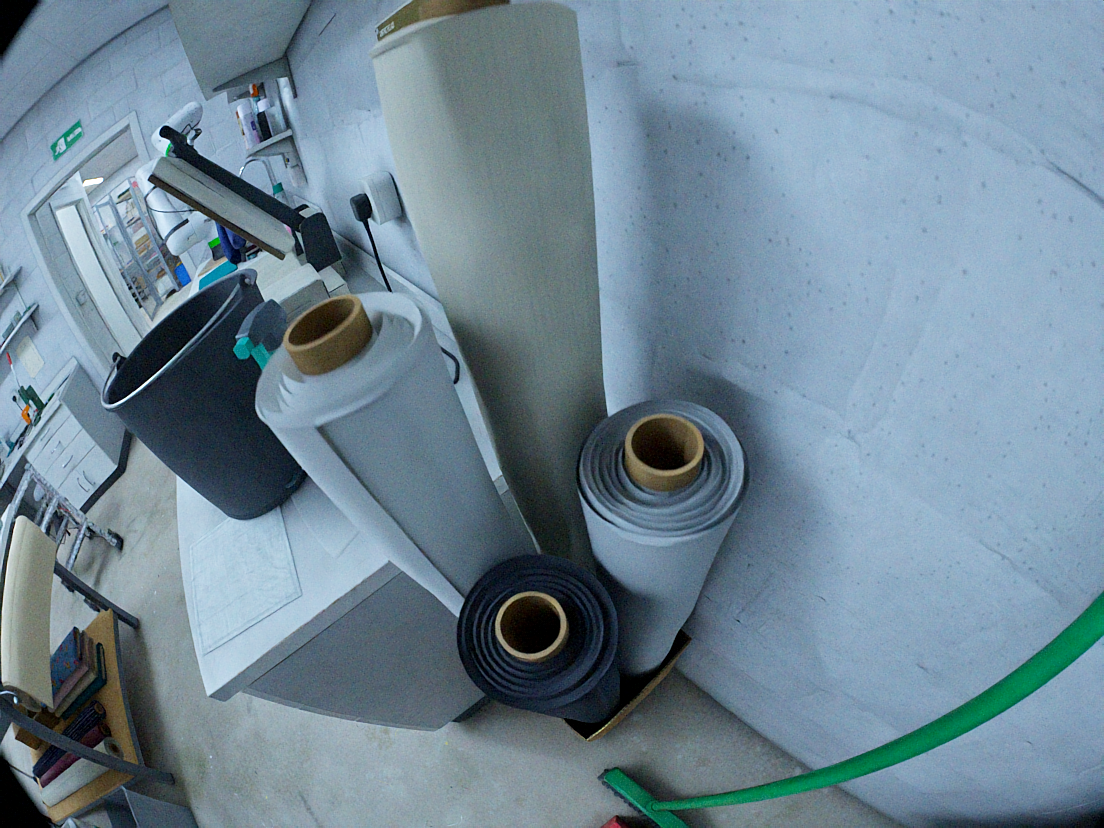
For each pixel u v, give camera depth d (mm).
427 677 635
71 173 876
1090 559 95
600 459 249
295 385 162
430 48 116
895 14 81
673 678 960
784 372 258
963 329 143
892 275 165
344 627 422
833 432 248
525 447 292
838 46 113
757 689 628
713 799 401
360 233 916
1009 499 149
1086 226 62
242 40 387
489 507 272
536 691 213
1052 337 100
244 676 324
